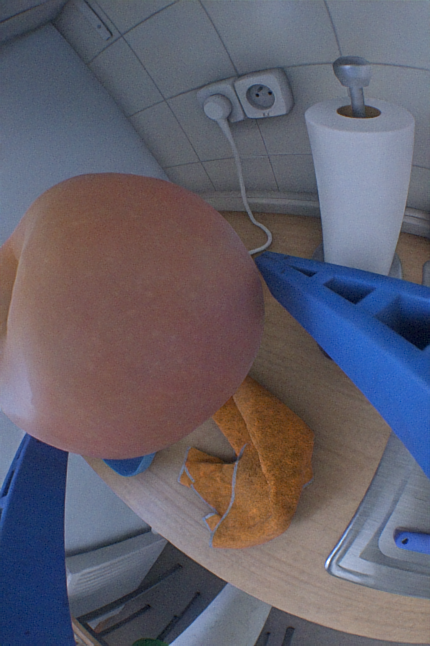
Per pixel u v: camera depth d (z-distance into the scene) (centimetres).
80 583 46.3
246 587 19.9
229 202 47.3
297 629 52.6
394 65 12.3
